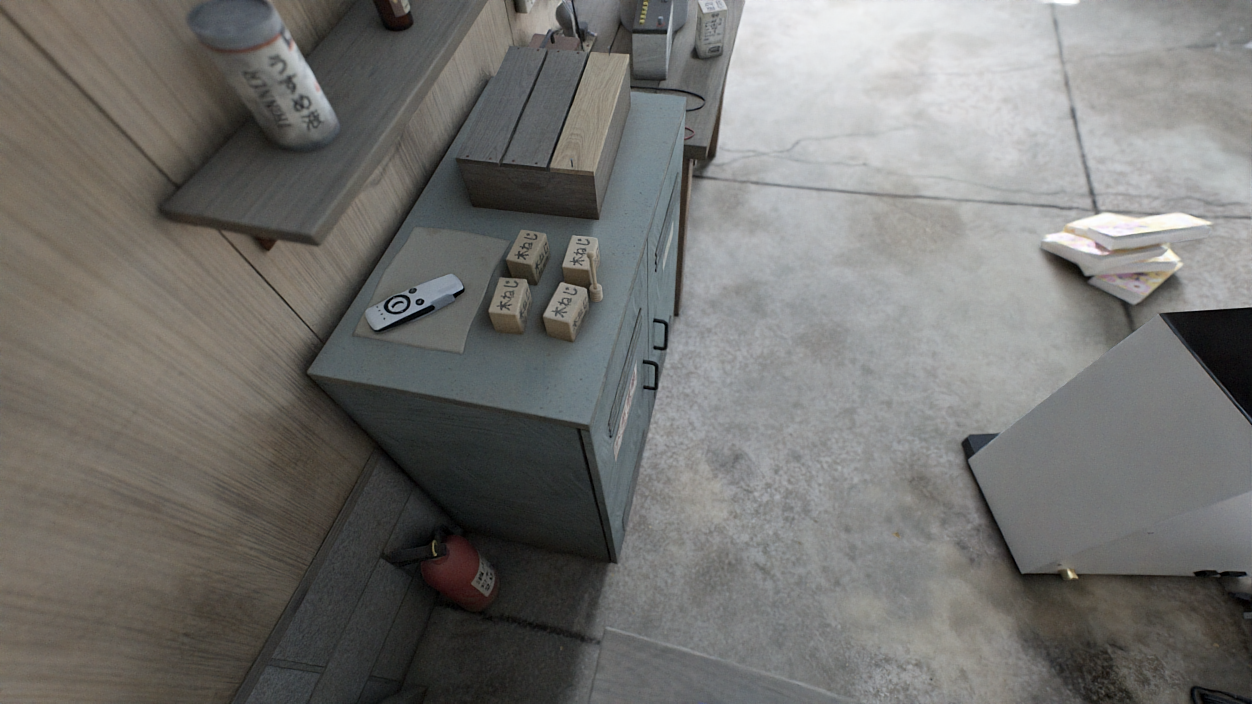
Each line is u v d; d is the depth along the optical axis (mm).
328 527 1032
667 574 1546
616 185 1094
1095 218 2031
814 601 1499
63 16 564
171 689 803
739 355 1923
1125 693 1395
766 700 694
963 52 2793
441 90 1141
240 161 693
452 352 893
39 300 574
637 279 1011
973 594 1501
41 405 591
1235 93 2491
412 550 1215
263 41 608
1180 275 2022
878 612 1482
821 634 1458
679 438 1762
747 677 707
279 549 927
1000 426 1746
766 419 1786
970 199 2271
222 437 782
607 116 1033
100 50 591
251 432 825
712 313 2027
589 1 1787
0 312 551
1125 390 1175
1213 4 2820
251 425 823
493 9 1302
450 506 1397
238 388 790
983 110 2557
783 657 1434
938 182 2334
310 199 654
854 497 1641
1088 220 2029
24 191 552
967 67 2729
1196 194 2214
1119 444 1199
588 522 1239
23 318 566
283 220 636
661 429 1782
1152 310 1951
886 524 1598
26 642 631
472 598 1404
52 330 587
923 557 1550
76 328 604
